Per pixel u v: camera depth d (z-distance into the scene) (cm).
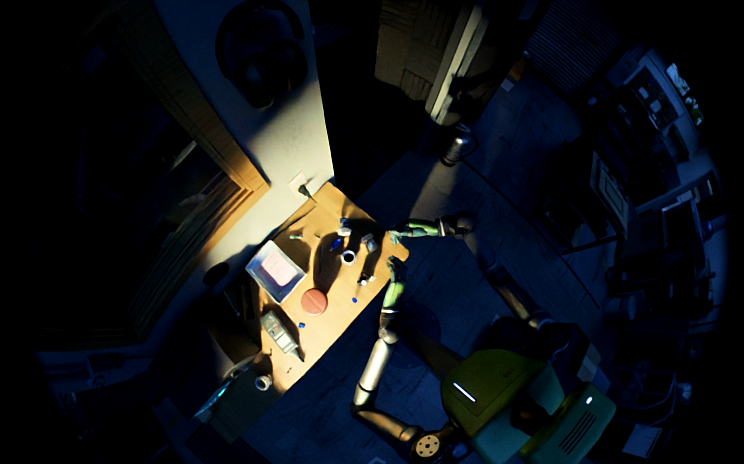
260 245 81.6
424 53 121.1
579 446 14.3
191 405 44.9
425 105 157.3
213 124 31.4
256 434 127.5
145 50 12.1
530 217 194.9
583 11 116.6
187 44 17.5
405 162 200.5
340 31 136.5
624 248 180.9
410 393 148.2
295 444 128.7
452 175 200.9
